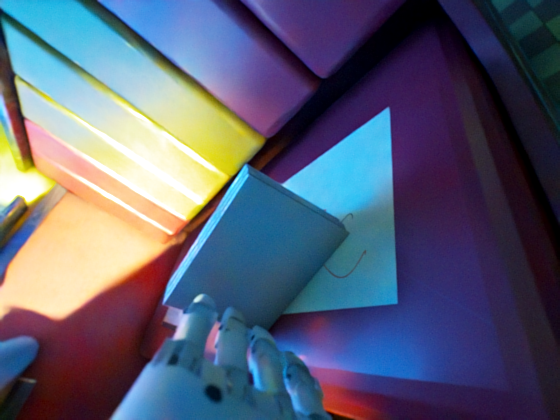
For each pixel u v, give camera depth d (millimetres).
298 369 132
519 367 133
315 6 311
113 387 829
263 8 330
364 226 268
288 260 280
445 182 215
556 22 704
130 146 630
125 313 916
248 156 535
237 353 113
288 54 371
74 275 876
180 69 449
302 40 343
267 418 79
